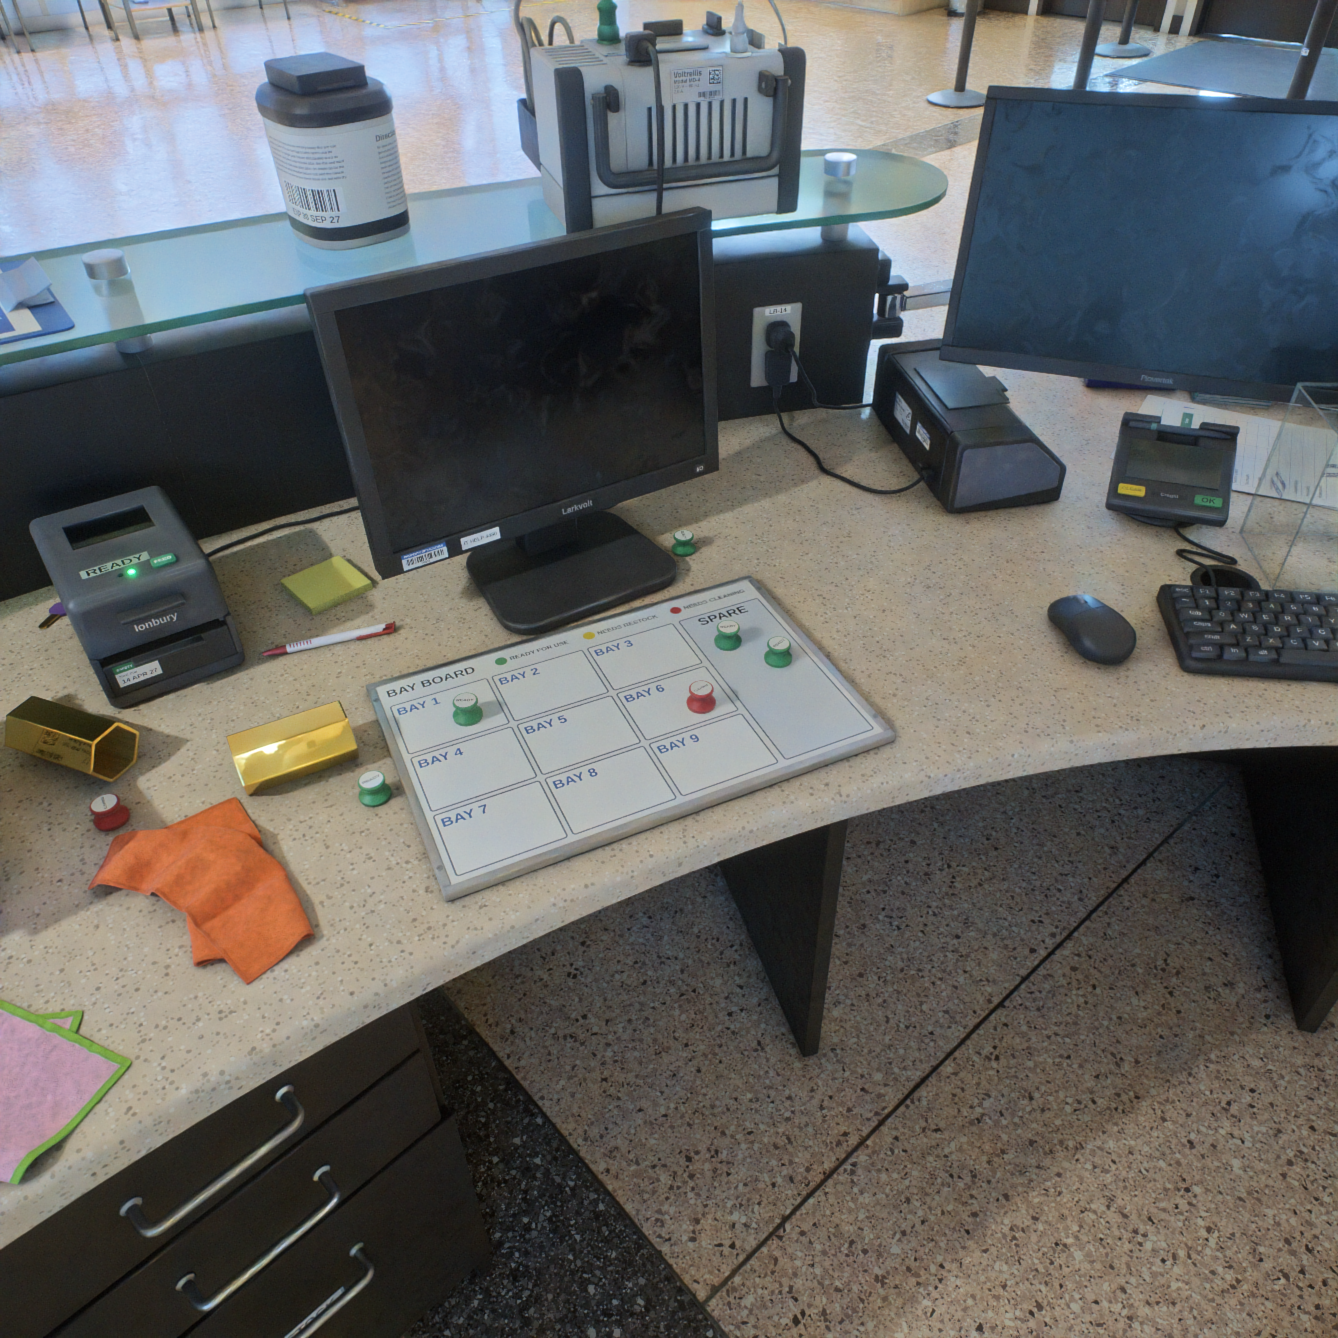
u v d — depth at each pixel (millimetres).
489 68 6808
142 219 4638
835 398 1589
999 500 1357
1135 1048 1628
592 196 1216
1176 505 1293
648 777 1004
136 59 7028
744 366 1521
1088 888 1856
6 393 1148
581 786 996
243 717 1090
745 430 1543
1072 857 1908
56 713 1020
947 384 1412
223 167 5218
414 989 870
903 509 1374
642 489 1268
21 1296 813
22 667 1156
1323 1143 1519
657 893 1858
